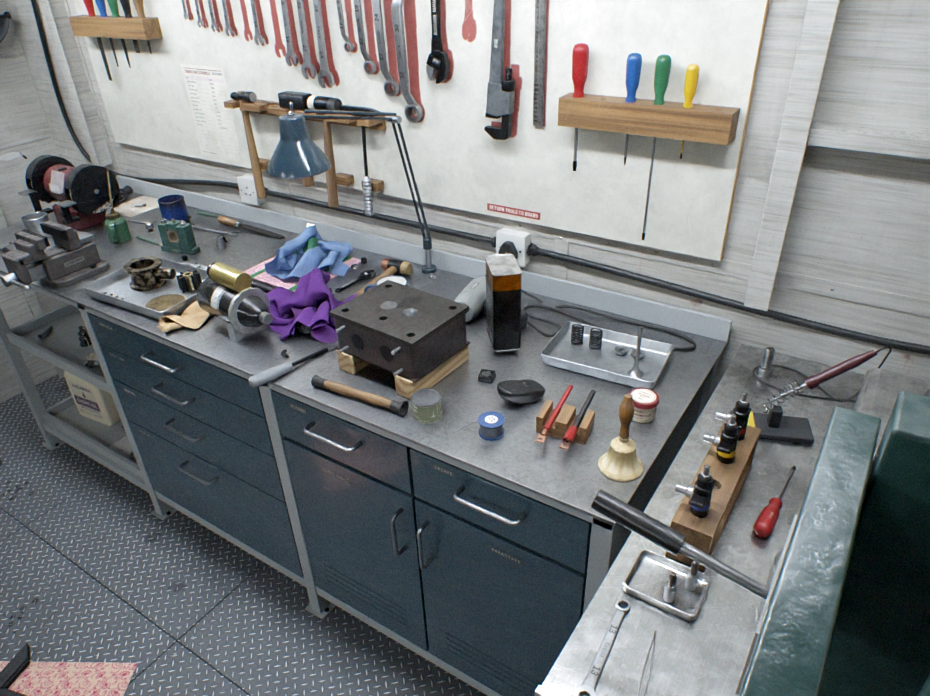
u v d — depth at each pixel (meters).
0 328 2.467
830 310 1.455
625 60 1.428
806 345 1.520
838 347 1.483
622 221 1.605
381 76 1.793
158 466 2.204
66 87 2.685
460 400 1.437
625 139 1.508
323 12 1.800
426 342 1.400
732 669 0.901
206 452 1.949
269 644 1.960
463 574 1.501
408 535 1.552
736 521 1.121
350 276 1.970
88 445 2.553
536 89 1.558
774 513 1.101
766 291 1.439
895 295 1.367
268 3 1.890
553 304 1.779
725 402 1.395
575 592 1.313
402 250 2.034
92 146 2.643
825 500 0.349
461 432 1.347
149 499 2.487
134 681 1.877
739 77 1.323
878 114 1.243
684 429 1.579
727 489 1.063
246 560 2.227
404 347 1.383
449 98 1.710
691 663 0.911
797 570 0.313
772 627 0.289
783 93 1.314
